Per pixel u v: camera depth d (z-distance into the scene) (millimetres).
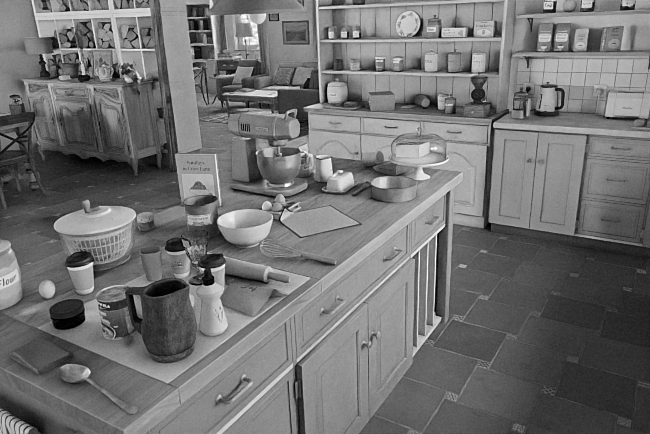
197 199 2126
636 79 4010
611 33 3884
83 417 1188
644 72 3971
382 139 4711
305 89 8551
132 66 6133
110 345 1407
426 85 4842
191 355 1352
